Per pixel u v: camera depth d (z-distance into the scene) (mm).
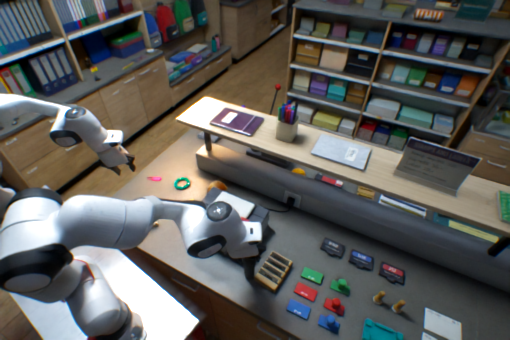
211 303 1307
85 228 557
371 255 1229
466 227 1319
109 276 1200
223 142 1789
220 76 4426
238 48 4535
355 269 1182
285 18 5840
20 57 2091
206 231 771
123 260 1254
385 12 2300
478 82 2393
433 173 1020
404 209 1383
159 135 3323
